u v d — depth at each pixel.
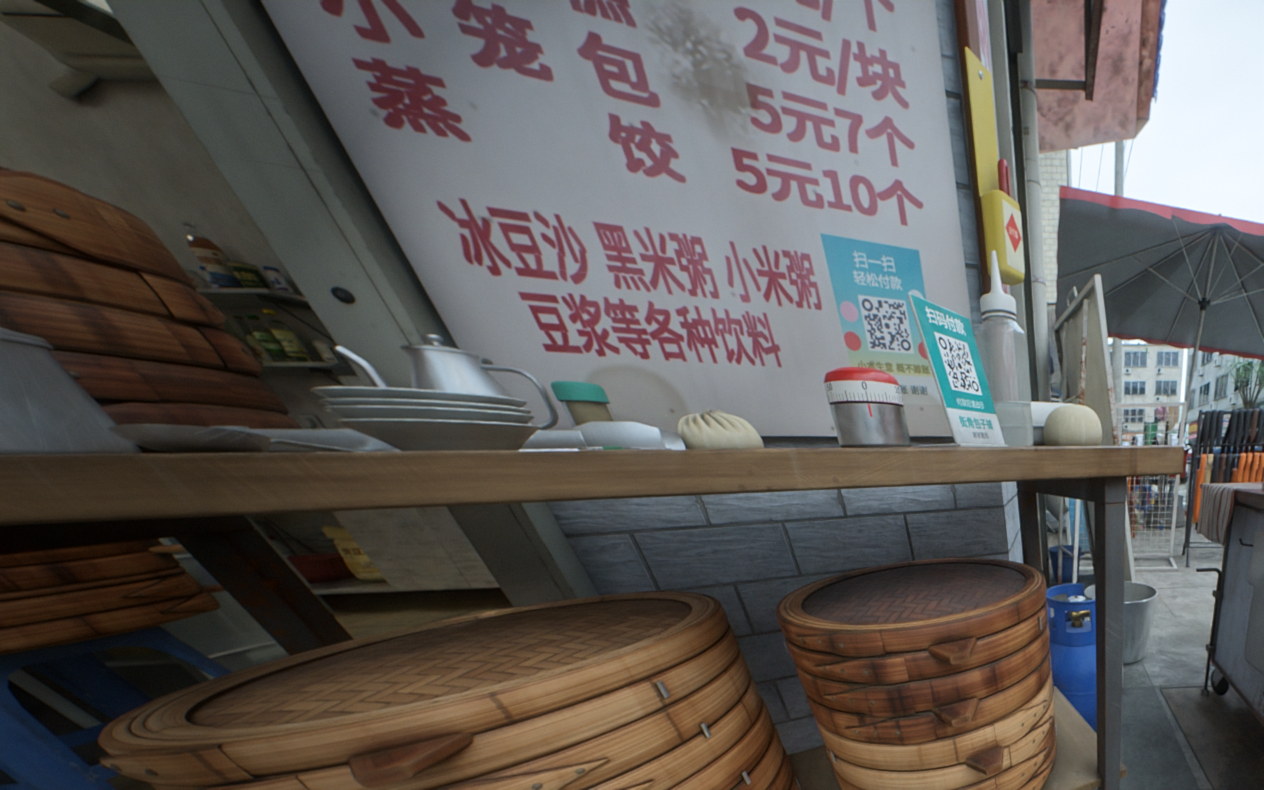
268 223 0.402
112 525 0.355
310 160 0.399
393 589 2.399
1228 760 1.131
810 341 0.624
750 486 0.326
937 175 0.616
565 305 0.514
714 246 0.548
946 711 0.477
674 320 0.557
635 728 0.402
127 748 0.269
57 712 1.154
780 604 0.520
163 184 2.043
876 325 0.651
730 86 0.506
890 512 0.779
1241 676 1.169
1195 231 3.827
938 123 0.596
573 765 0.368
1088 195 2.645
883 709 0.469
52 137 1.954
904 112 0.577
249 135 0.383
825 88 0.539
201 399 0.329
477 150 0.450
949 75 0.599
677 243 0.534
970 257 0.688
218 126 0.376
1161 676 1.582
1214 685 1.440
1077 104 4.181
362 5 0.396
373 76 0.411
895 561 0.816
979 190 0.625
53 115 1.927
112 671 1.073
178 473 0.221
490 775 0.337
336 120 0.411
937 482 0.384
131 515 0.220
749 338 0.595
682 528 0.659
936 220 0.635
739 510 0.681
